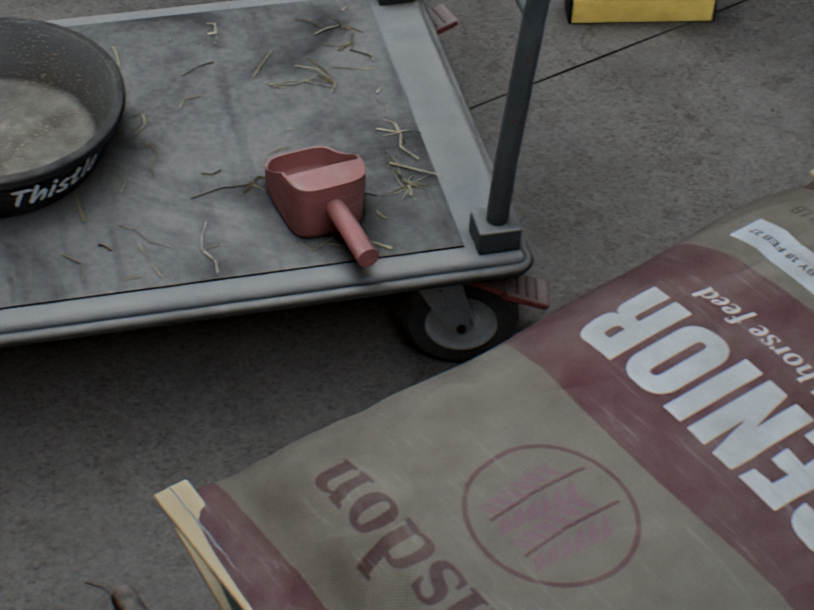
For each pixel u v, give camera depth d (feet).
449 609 4.697
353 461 5.082
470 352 8.696
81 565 7.800
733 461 5.075
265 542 5.028
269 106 8.871
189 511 5.124
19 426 8.345
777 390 5.261
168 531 7.954
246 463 8.250
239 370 8.657
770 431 5.152
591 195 9.662
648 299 5.538
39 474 8.149
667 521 4.906
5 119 8.680
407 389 5.355
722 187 9.753
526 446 5.088
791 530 4.915
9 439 8.287
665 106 10.227
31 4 10.657
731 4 10.954
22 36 8.799
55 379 8.563
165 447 8.296
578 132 10.031
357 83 9.028
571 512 4.918
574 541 4.851
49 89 8.841
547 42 10.605
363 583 4.831
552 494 4.961
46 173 8.020
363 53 9.194
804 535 4.910
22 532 7.912
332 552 4.905
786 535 4.902
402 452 5.092
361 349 8.790
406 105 8.922
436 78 9.100
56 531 7.925
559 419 5.171
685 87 10.358
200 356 8.711
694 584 4.773
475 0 10.870
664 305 5.514
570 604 4.706
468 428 5.144
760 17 10.872
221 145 8.648
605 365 5.328
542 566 4.791
